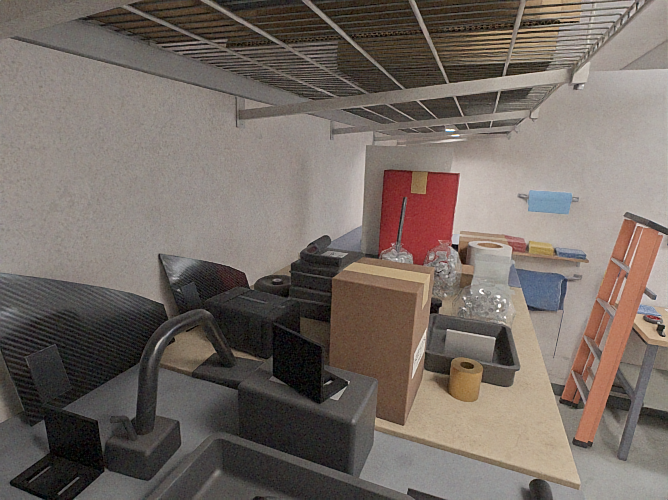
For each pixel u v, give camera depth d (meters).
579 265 2.772
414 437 0.515
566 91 2.570
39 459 0.452
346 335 0.537
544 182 2.737
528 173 2.761
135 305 0.670
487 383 0.641
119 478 0.431
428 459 0.475
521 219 2.845
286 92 1.109
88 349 0.584
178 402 0.563
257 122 1.026
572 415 2.802
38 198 0.537
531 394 0.616
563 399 2.911
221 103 0.879
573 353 2.924
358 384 0.454
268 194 1.128
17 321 0.506
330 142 1.532
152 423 0.448
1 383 0.523
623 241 2.495
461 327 0.799
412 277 0.540
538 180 2.748
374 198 1.380
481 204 2.921
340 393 0.435
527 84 0.709
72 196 0.582
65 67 0.549
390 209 1.283
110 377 0.608
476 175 2.888
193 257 0.855
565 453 0.494
